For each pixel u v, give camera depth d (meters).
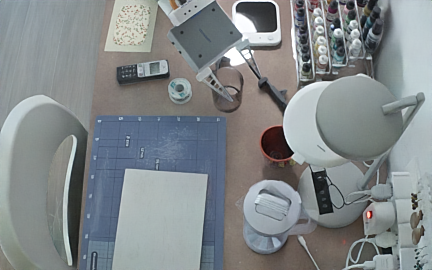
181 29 0.910
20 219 1.172
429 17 0.949
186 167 1.248
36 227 1.240
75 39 2.308
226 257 1.161
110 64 1.377
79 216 1.489
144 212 1.198
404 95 1.130
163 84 1.346
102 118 1.308
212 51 0.918
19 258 1.136
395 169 1.204
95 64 2.248
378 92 0.832
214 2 0.927
